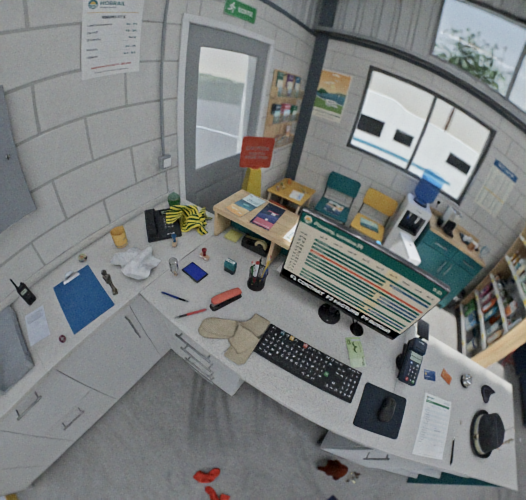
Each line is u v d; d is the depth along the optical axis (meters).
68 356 0.617
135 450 0.949
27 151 0.521
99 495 0.592
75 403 0.743
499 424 0.361
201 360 1.081
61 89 0.507
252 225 0.989
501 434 0.320
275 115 1.907
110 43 0.539
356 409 0.627
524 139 0.871
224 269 1.029
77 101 0.604
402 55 1.325
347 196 2.669
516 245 1.285
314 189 2.893
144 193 1.225
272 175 2.715
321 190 2.839
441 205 1.963
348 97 1.966
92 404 0.878
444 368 0.733
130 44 0.616
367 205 2.567
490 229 1.628
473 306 1.816
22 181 0.511
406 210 1.990
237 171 1.997
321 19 1.497
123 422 1.074
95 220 1.005
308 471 0.991
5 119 0.331
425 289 0.530
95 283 0.858
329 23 1.492
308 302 0.966
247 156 1.578
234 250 1.143
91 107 0.678
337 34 1.529
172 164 1.301
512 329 0.967
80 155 0.762
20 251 0.658
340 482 0.904
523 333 0.874
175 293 0.905
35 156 0.566
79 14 0.331
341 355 0.790
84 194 0.879
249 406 1.334
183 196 1.528
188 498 0.769
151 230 1.080
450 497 0.543
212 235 1.204
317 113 2.276
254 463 1.029
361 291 0.680
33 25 0.229
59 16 0.278
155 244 1.095
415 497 0.658
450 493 0.572
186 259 1.053
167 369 1.440
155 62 0.788
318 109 2.240
